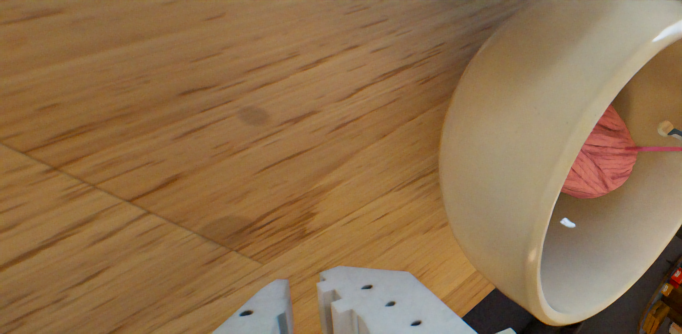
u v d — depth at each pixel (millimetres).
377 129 124
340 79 108
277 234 115
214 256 105
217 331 58
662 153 218
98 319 91
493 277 105
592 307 155
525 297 99
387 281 79
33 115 70
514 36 89
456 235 106
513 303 1659
